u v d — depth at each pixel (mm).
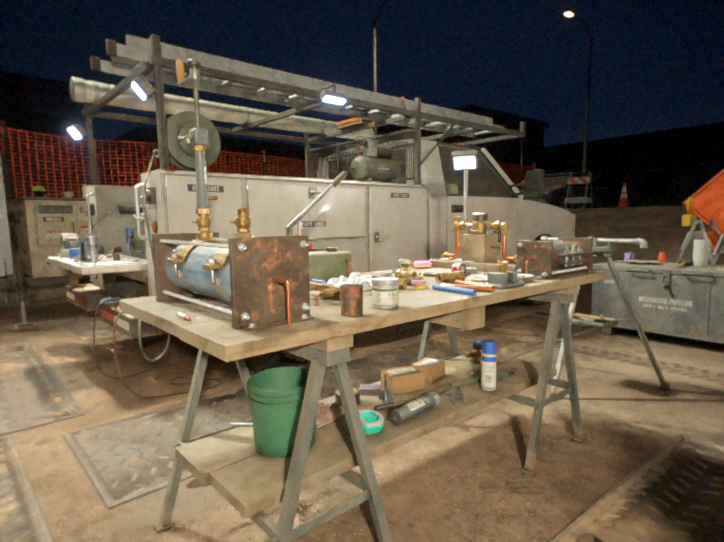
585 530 1746
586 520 1802
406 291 1800
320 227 3712
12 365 3861
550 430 2554
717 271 3902
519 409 2829
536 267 2130
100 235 4193
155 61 2913
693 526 1776
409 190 4336
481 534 1730
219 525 1800
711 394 3062
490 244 2511
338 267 2122
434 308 1515
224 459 1589
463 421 2669
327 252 2125
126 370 3679
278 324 1248
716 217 5697
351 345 1309
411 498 1948
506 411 2800
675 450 2329
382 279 1462
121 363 3861
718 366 3620
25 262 5894
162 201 2941
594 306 4640
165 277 1650
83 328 5139
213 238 1740
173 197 2961
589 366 3630
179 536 1746
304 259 1328
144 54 3020
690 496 1960
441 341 4375
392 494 1976
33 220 5508
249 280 1221
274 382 1775
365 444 1437
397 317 1406
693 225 5222
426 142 4684
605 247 3091
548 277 2092
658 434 2510
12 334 4945
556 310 2165
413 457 2275
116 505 1938
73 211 5748
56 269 5686
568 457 2270
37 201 5518
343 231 3866
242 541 1709
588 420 2677
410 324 5115
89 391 3241
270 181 3393
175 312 1446
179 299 1686
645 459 2248
